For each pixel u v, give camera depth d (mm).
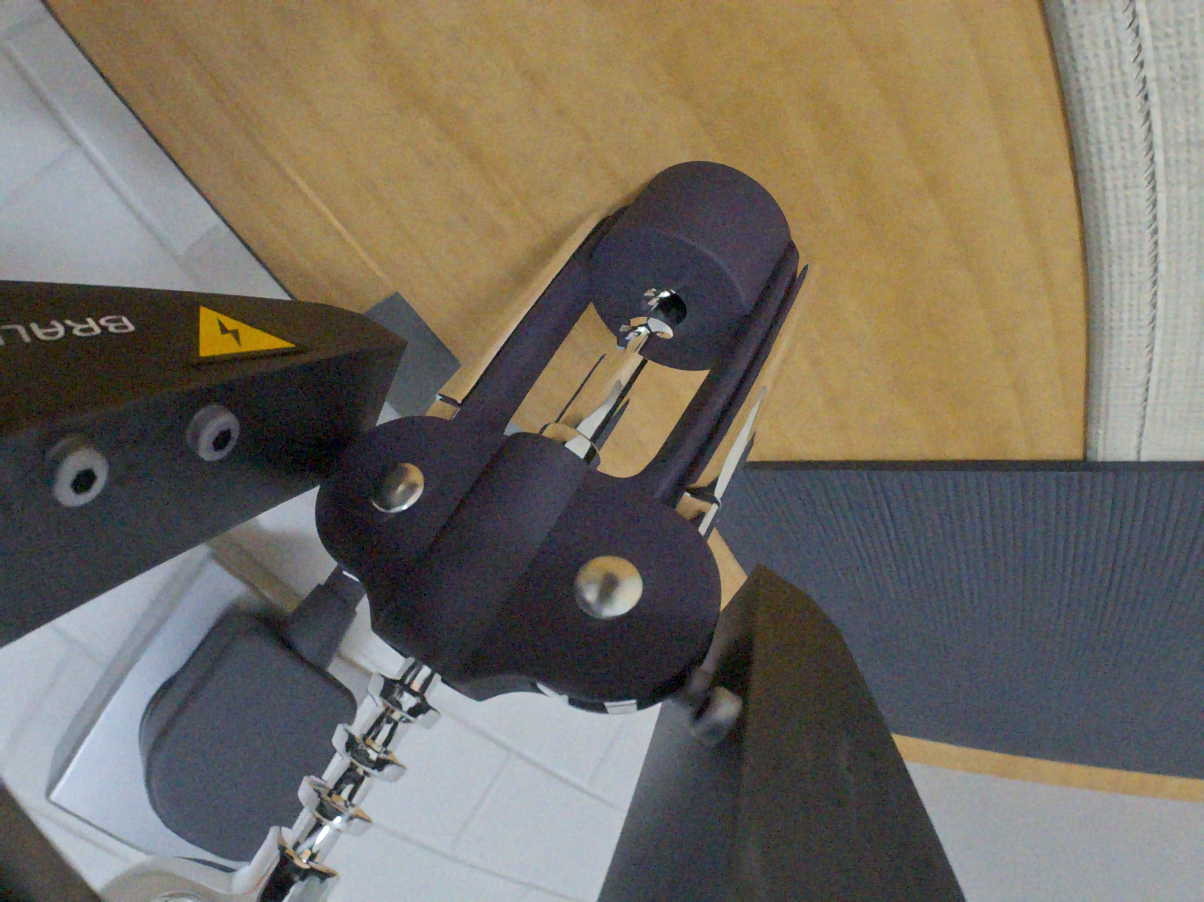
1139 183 65
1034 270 90
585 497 82
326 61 131
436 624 70
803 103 91
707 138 107
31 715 159
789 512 185
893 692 252
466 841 295
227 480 66
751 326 99
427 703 69
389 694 68
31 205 165
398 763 66
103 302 56
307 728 172
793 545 198
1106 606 134
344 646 261
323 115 149
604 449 220
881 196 98
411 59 121
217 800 147
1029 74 65
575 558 77
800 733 54
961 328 109
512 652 70
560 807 343
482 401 95
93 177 183
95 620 184
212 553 188
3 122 151
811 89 88
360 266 204
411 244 180
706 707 56
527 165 134
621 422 201
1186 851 181
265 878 53
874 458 153
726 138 105
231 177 197
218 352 60
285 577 245
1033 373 105
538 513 79
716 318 108
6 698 153
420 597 72
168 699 155
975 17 64
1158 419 92
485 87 120
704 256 98
